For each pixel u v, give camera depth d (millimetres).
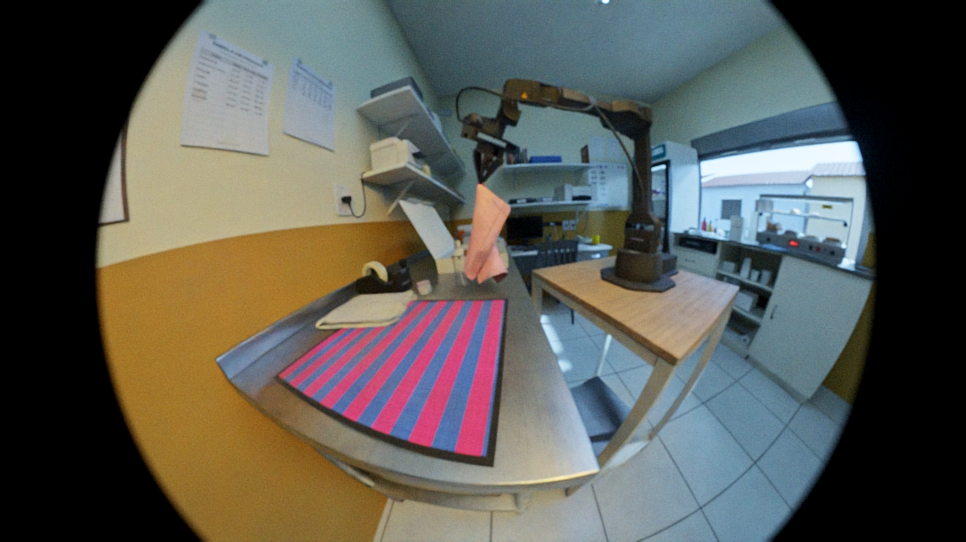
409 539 259
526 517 356
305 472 198
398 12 500
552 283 463
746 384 431
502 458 111
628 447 450
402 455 111
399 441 122
